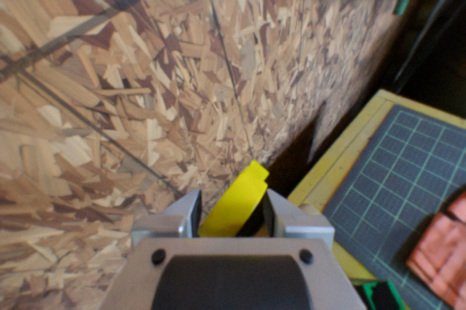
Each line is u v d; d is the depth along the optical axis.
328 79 0.591
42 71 0.152
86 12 0.152
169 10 0.191
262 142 0.501
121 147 0.233
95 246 0.288
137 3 0.171
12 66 0.140
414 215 0.374
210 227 0.119
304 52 0.410
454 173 0.397
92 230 0.269
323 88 0.602
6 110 0.150
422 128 0.470
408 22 0.928
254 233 0.987
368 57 0.768
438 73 0.822
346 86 0.767
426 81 0.890
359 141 0.499
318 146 0.990
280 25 0.314
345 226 0.395
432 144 0.442
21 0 0.128
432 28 1.508
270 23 0.296
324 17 0.393
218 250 0.076
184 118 0.277
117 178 0.252
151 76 0.213
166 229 0.090
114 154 0.231
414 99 0.971
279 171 0.744
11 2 0.125
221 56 0.265
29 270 0.234
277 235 0.101
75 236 0.254
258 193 0.126
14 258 0.214
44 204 0.206
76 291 0.311
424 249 0.333
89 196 0.238
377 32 0.680
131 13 0.172
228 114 0.342
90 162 0.216
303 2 0.324
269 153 0.575
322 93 0.619
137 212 0.313
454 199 0.372
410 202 0.388
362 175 0.444
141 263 0.070
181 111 0.267
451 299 0.297
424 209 0.375
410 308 0.308
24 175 0.180
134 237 0.090
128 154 0.245
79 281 0.304
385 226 0.377
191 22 0.212
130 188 0.276
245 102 0.359
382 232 0.372
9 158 0.166
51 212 0.216
